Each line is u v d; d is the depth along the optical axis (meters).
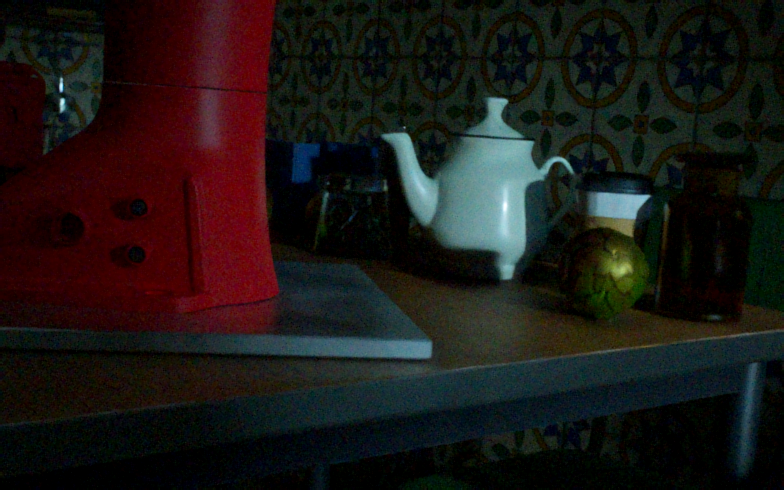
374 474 2.253
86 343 0.611
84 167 0.692
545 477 1.349
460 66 2.009
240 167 0.720
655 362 0.750
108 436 0.502
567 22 1.796
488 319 0.800
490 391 0.654
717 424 1.583
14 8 2.416
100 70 2.591
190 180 0.685
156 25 0.688
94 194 0.688
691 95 1.604
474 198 0.966
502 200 0.965
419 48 2.102
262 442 0.605
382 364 0.635
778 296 1.300
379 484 2.240
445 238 0.979
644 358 0.742
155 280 0.696
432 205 0.990
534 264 1.126
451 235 0.974
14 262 0.693
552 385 0.688
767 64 1.503
